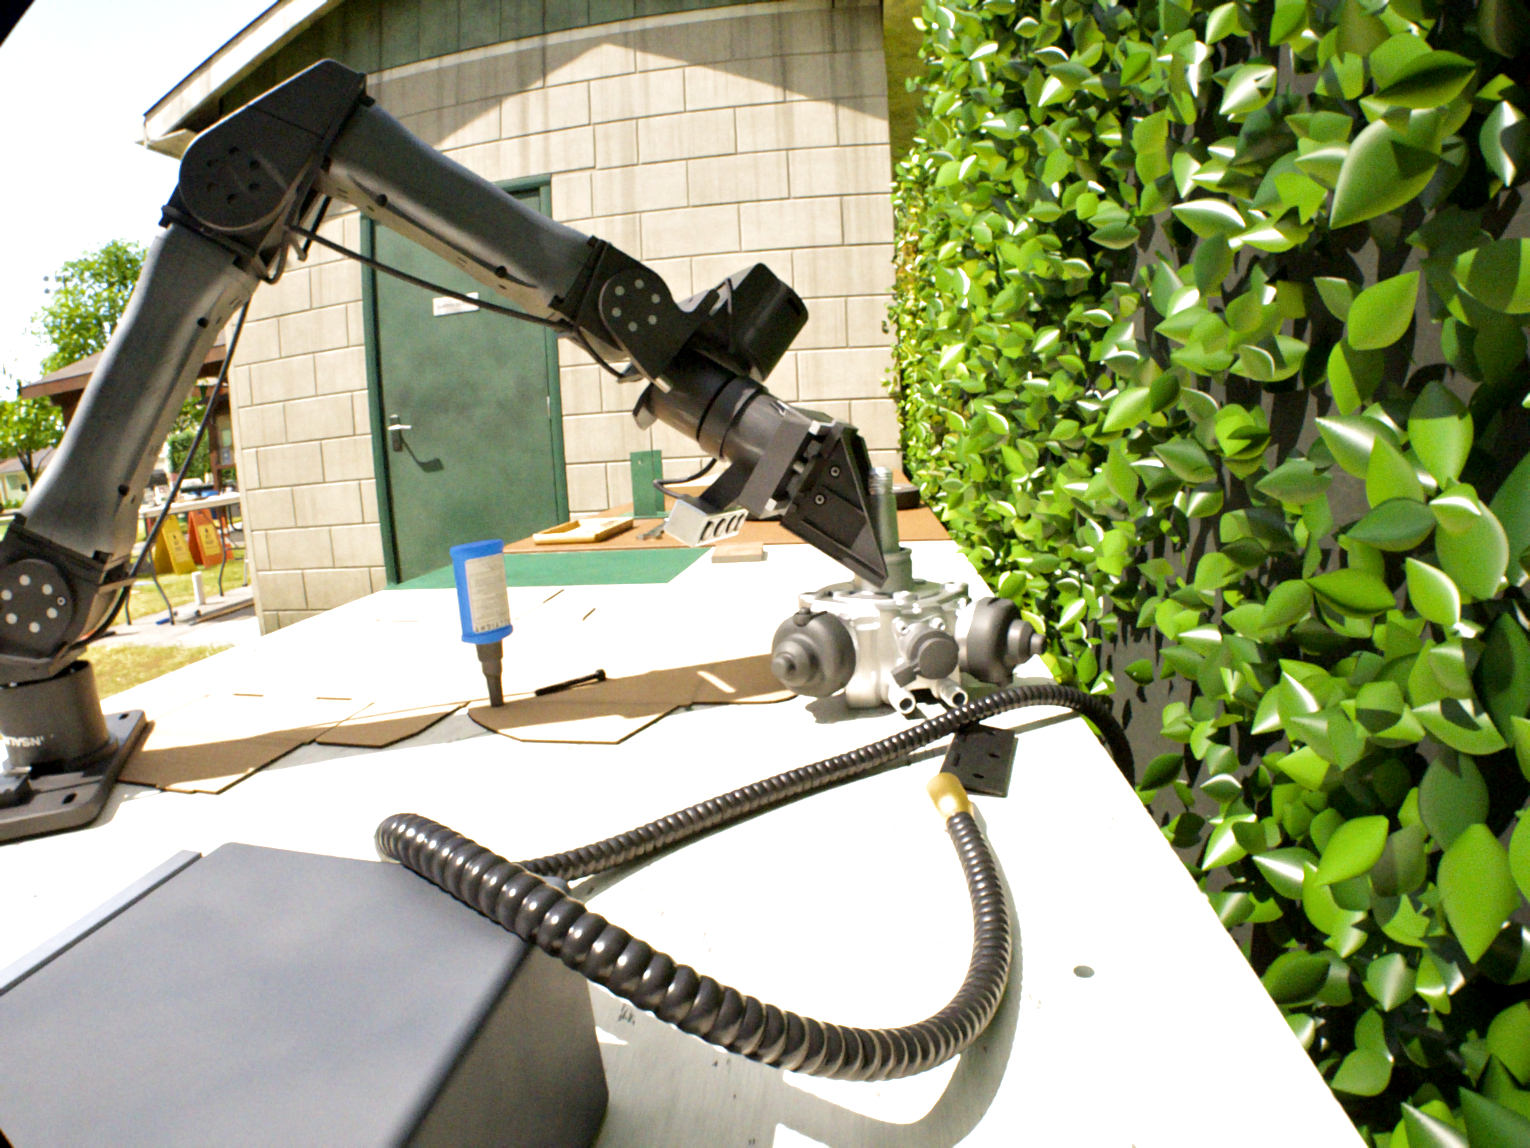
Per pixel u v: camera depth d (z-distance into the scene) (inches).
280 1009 5.06
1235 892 13.56
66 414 343.91
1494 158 6.51
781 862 12.76
